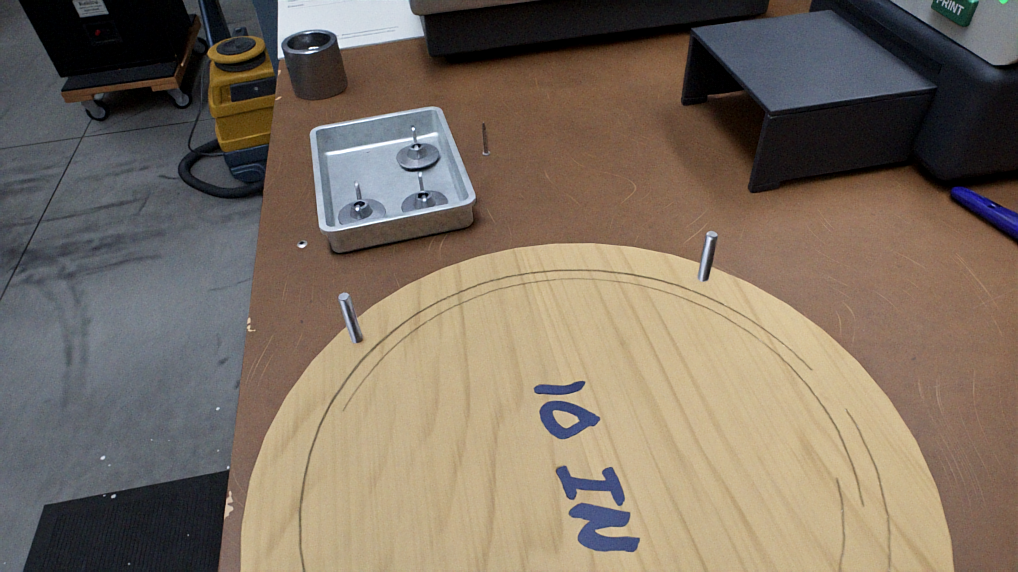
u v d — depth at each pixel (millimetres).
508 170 469
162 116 2397
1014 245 390
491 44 575
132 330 1633
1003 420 306
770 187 437
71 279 1780
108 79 2287
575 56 591
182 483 1321
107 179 2120
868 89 408
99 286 1755
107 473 1347
